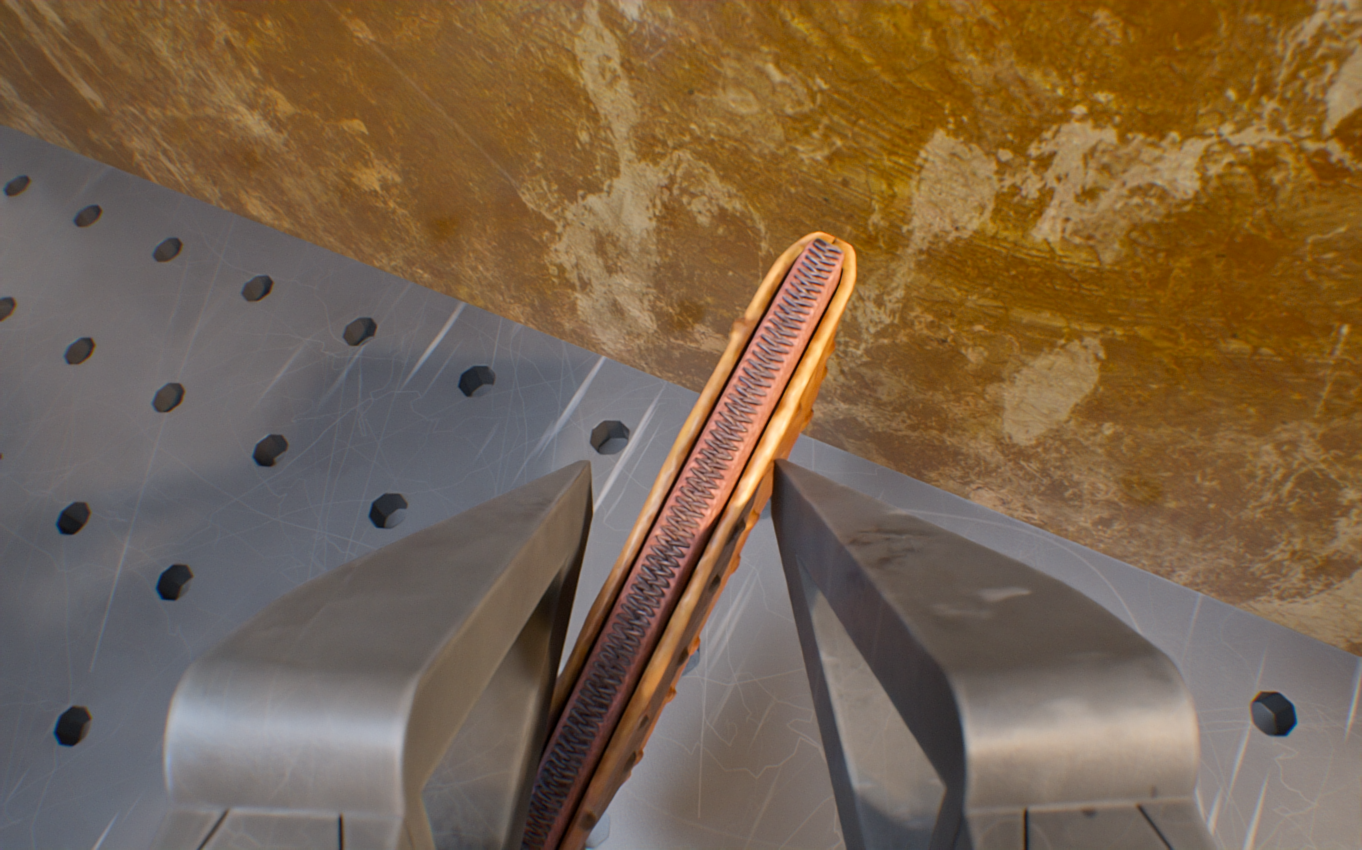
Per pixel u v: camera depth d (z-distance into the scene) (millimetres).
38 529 301
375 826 70
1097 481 238
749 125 191
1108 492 239
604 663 125
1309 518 208
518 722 112
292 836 69
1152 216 161
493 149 241
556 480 131
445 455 300
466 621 85
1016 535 271
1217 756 237
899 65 161
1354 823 225
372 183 288
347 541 289
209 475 305
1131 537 252
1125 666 74
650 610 125
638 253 251
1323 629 243
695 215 226
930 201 185
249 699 71
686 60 184
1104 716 71
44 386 330
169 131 326
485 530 109
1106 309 186
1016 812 71
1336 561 216
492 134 236
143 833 250
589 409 304
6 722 269
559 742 127
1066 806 72
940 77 159
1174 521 236
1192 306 174
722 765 248
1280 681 244
